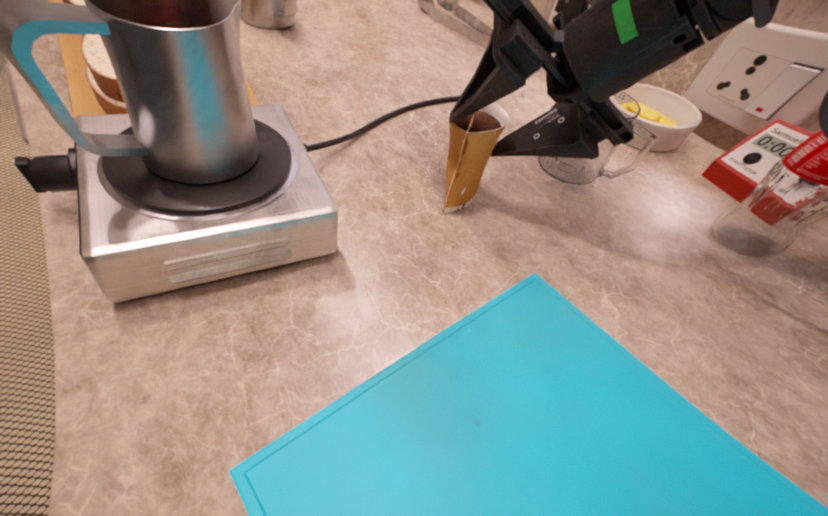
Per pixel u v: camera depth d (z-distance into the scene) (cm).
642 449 26.8
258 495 22.2
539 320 32.3
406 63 59.2
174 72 23.3
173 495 22.0
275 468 23.1
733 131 53.5
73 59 43.9
